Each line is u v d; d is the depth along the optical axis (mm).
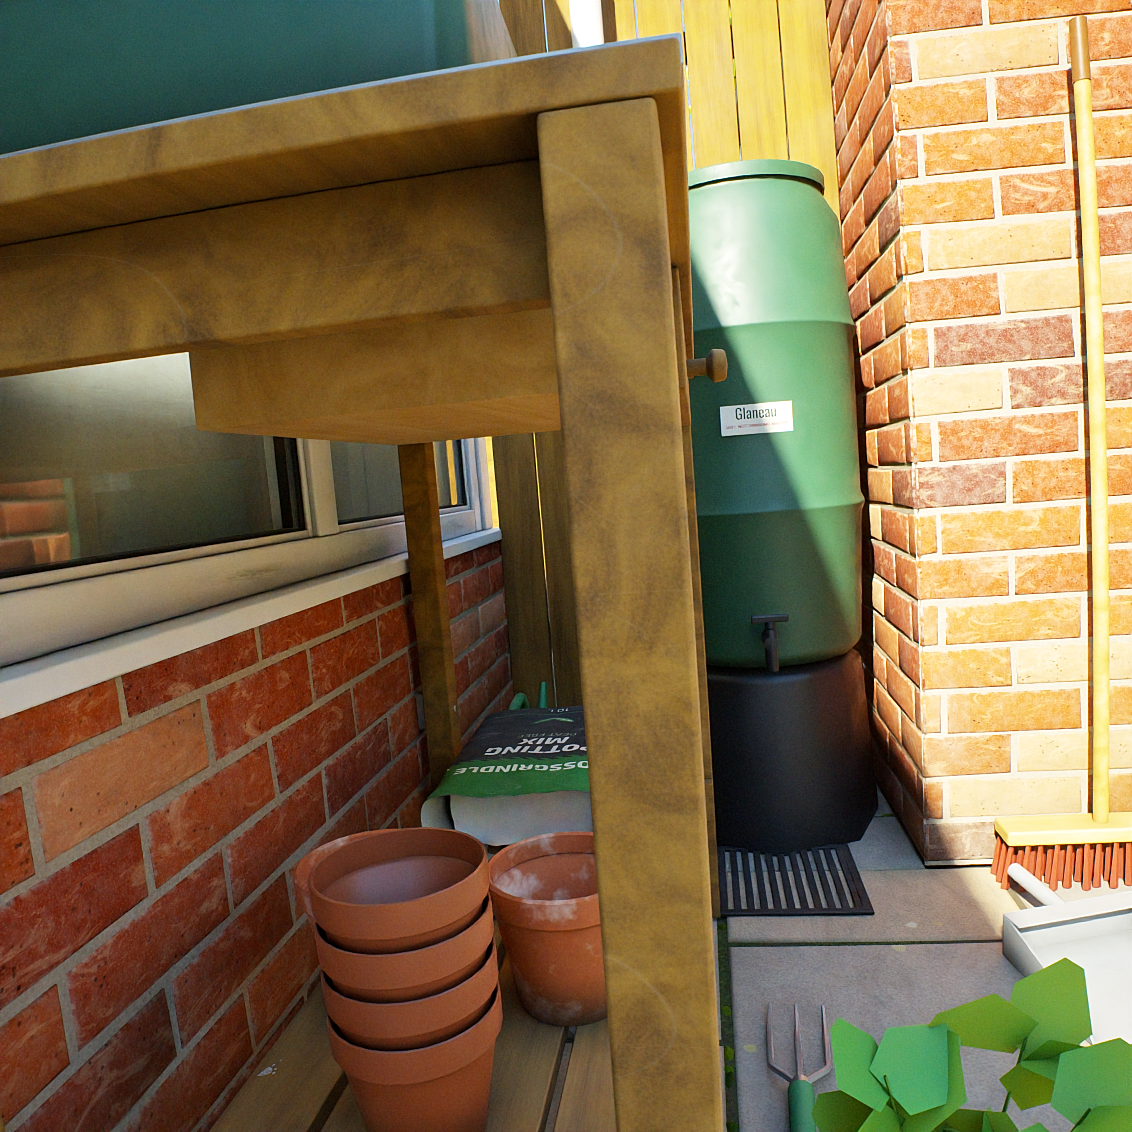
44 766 598
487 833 1068
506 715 1260
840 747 1546
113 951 649
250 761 871
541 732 1153
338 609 1108
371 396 622
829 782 1541
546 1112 617
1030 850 1368
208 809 790
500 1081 641
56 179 343
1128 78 1246
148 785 706
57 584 671
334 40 362
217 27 367
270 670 925
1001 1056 957
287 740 950
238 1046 805
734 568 1500
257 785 880
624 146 308
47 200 351
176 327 390
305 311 380
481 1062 560
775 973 1170
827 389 1475
